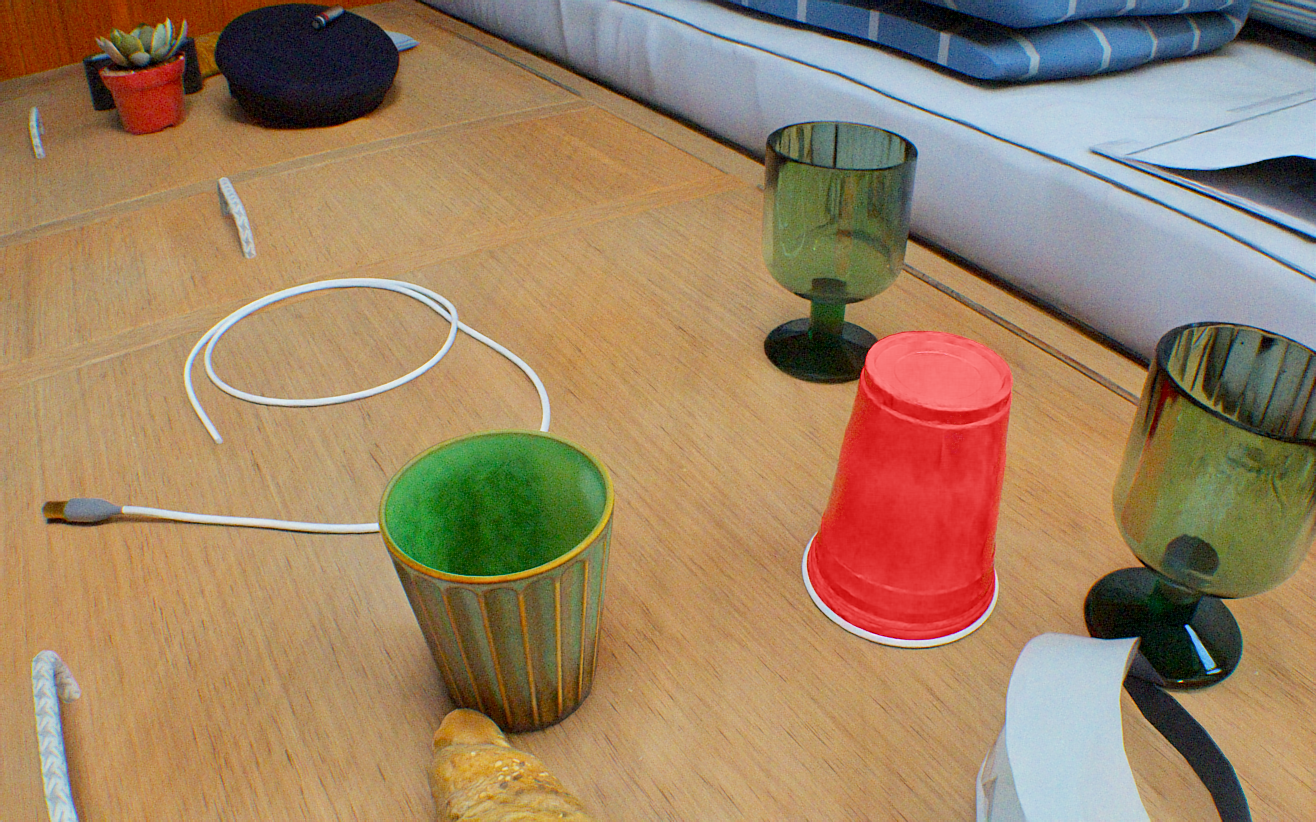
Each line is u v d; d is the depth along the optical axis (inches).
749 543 18.80
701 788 14.21
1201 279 21.77
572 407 22.60
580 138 38.48
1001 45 28.23
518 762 12.91
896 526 15.64
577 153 36.99
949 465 14.93
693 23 37.30
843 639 16.74
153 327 25.79
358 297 27.13
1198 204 22.01
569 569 13.06
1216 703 15.26
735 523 19.29
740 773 14.44
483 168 35.70
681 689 15.82
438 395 22.98
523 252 29.52
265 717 15.03
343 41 41.08
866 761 14.60
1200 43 33.68
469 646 13.47
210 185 34.94
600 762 14.59
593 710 15.43
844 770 14.47
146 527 18.81
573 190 33.79
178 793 13.68
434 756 14.58
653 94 40.65
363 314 26.30
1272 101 29.93
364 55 40.88
